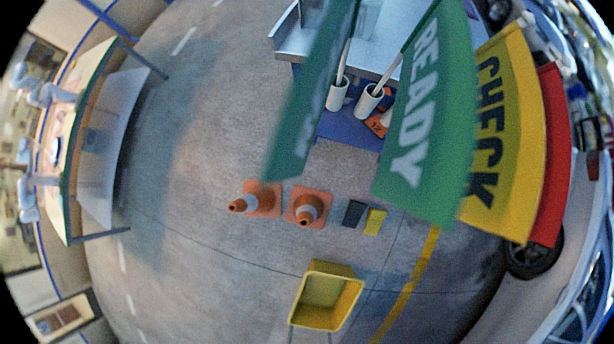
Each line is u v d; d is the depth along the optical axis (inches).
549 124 3.18
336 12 2.52
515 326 19.81
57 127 17.36
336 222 46.82
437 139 3.44
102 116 38.73
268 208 44.90
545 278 19.83
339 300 43.51
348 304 37.47
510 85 3.34
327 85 5.71
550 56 27.16
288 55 12.50
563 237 20.63
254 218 46.79
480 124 4.99
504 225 3.19
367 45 12.23
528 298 22.24
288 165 3.66
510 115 3.49
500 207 3.52
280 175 3.18
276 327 45.30
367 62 12.15
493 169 4.13
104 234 33.09
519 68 2.76
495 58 3.80
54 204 16.59
